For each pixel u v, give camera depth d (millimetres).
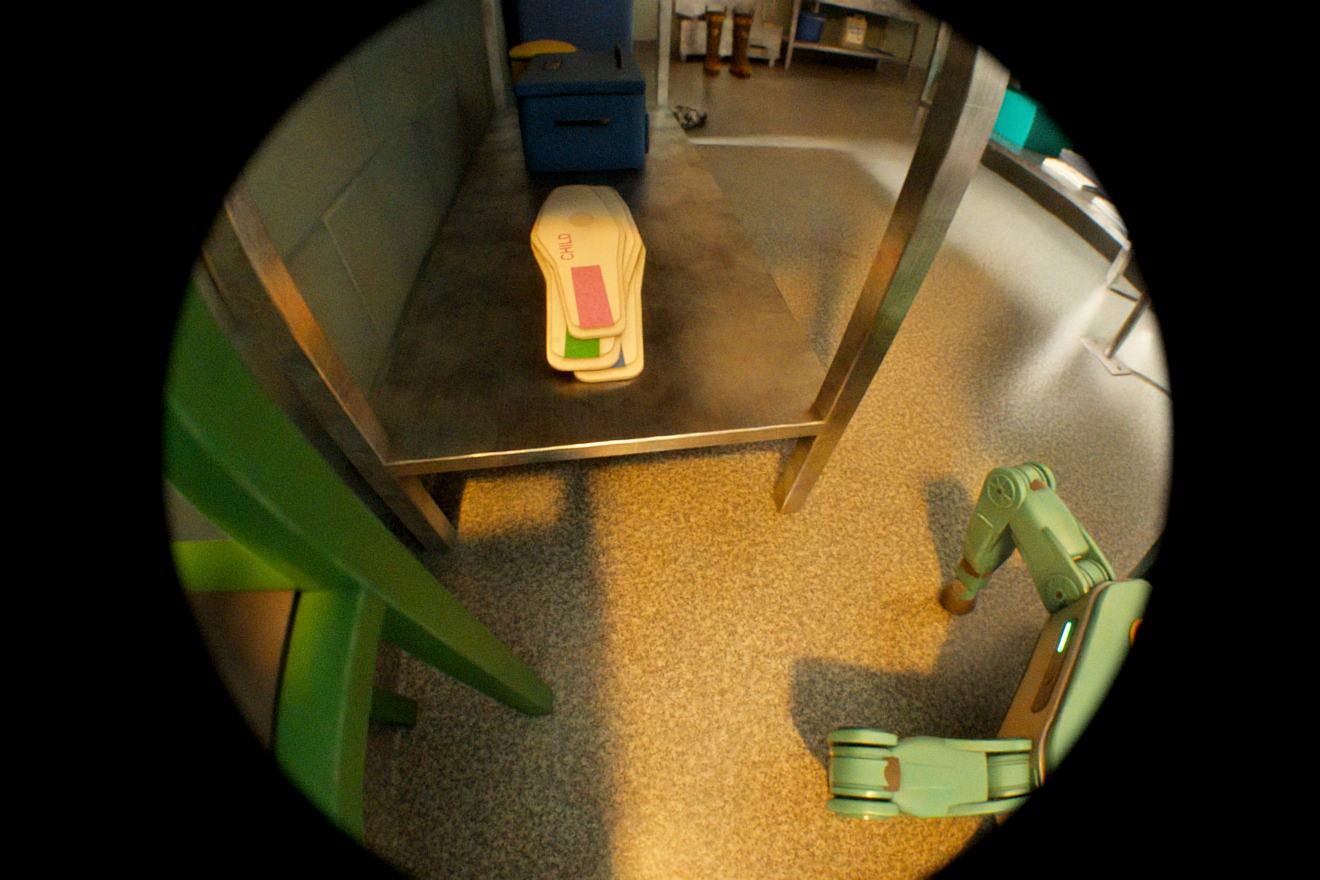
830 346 965
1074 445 817
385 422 494
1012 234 1447
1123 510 719
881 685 542
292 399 389
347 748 134
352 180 509
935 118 284
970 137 275
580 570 627
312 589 161
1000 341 1019
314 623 155
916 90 3226
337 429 405
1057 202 1787
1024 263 1306
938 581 633
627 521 679
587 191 820
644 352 585
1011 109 1594
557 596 603
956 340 1008
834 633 584
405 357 564
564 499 699
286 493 124
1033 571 436
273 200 353
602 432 497
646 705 523
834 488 732
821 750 495
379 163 580
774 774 479
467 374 547
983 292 1160
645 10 3193
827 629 588
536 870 407
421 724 492
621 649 563
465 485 707
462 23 974
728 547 659
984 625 591
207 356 94
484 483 711
